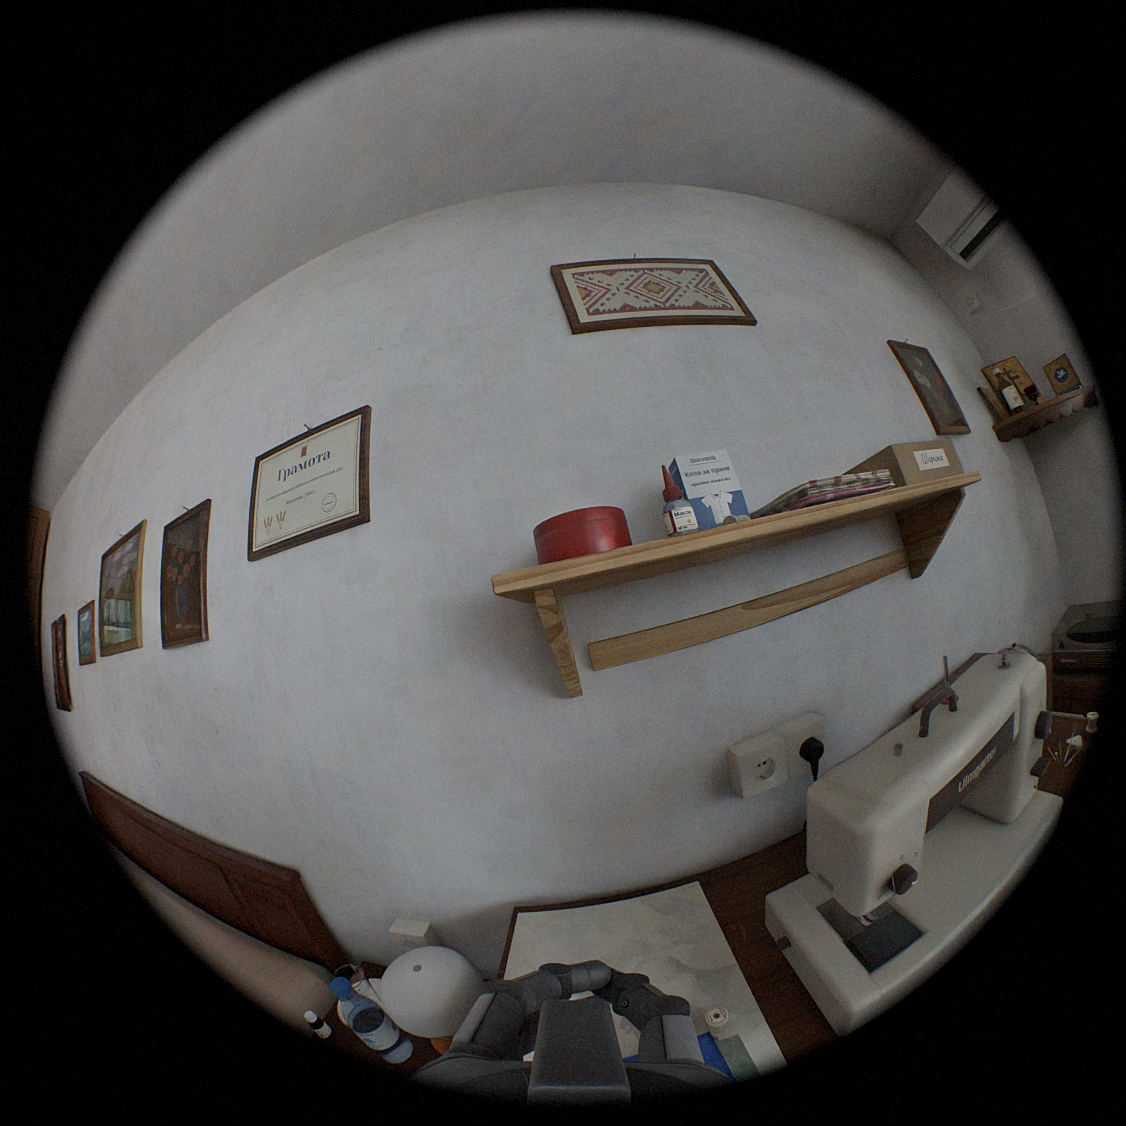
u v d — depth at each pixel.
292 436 0.539
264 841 0.383
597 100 0.409
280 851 0.382
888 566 0.468
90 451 0.619
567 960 0.247
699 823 0.414
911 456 0.336
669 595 0.479
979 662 0.221
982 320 0.545
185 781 0.392
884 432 0.535
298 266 0.680
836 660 0.456
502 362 0.553
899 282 0.674
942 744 0.157
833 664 0.455
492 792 0.428
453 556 0.491
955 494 0.345
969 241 0.365
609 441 0.521
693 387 0.542
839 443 0.526
